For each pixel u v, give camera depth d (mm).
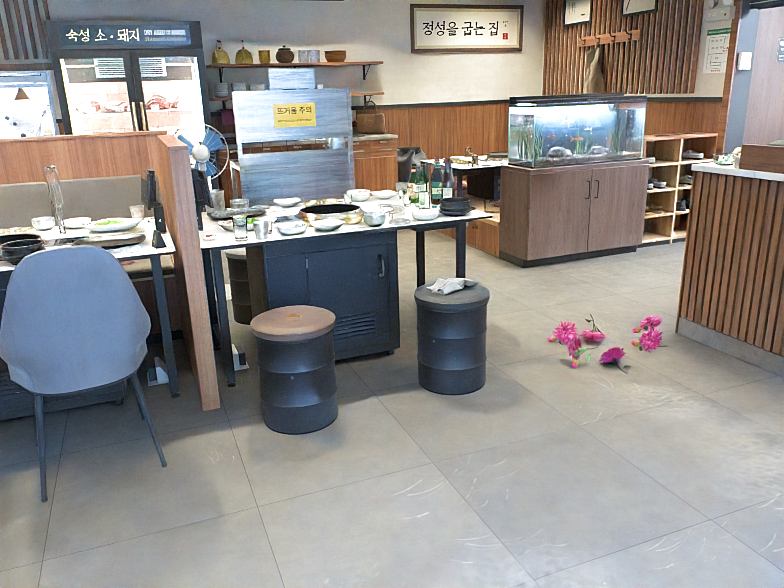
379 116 6629
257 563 1910
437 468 2357
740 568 1824
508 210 4994
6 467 2463
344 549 1956
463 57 7085
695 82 5517
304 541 1997
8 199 3569
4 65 5555
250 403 2907
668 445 2453
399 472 2340
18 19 5495
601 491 2190
